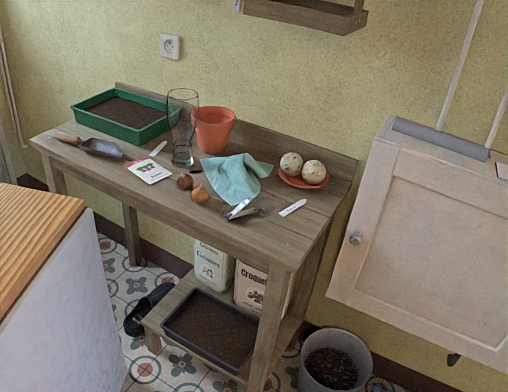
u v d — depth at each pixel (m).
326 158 1.087
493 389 1.189
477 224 0.792
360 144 1.035
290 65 1.024
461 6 0.754
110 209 1.787
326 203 0.995
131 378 1.338
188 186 0.966
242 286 1.343
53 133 1.156
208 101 1.214
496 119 0.795
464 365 1.204
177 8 1.103
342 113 1.018
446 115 0.884
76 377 0.928
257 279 1.287
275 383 1.389
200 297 1.400
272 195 1.000
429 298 0.943
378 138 0.830
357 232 0.948
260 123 1.160
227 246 0.925
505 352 0.891
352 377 1.303
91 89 1.461
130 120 1.185
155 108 1.279
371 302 1.035
